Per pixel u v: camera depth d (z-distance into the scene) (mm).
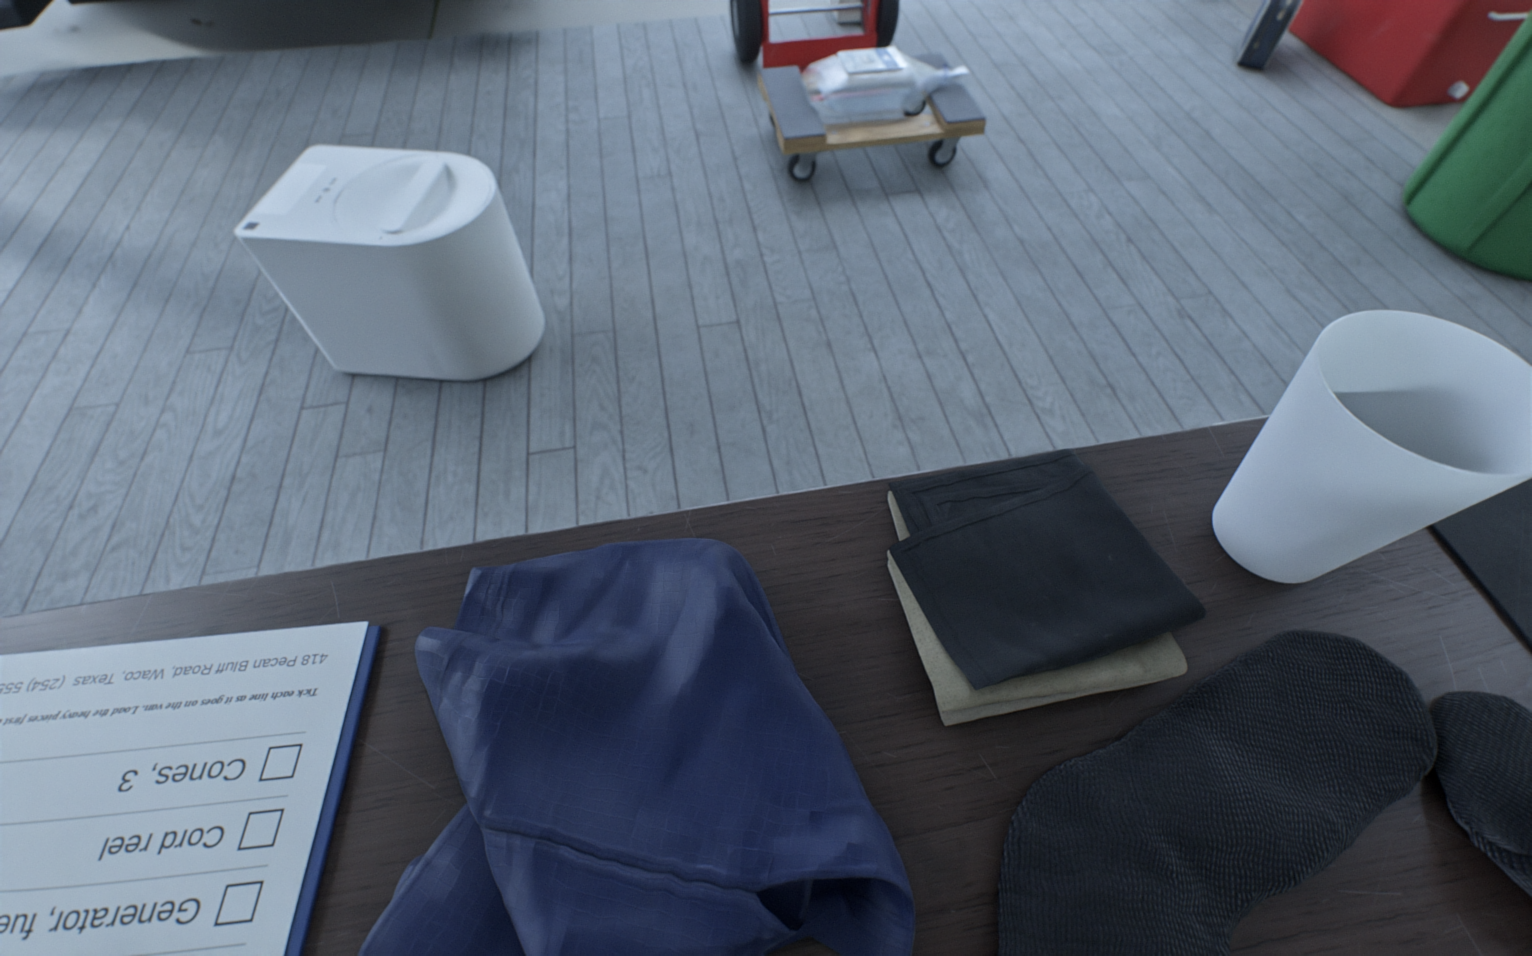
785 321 1546
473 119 2037
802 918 271
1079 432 1369
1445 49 1942
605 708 313
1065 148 1957
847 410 1399
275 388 1428
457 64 2231
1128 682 318
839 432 1366
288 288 1261
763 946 264
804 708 313
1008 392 1428
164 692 327
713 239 1713
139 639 345
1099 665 321
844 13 2384
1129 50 2299
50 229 1729
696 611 335
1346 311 1573
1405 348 319
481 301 1305
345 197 1237
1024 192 1833
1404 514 289
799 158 1793
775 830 284
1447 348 311
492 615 350
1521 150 1504
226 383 1436
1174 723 314
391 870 288
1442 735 314
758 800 292
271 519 1247
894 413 1395
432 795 305
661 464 1321
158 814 297
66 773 306
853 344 1506
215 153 1928
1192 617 324
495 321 1353
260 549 1212
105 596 1160
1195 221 1764
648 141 1970
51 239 1706
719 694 315
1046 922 270
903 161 1915
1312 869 279
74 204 1789
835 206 1794
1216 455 414
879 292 1603
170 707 323
